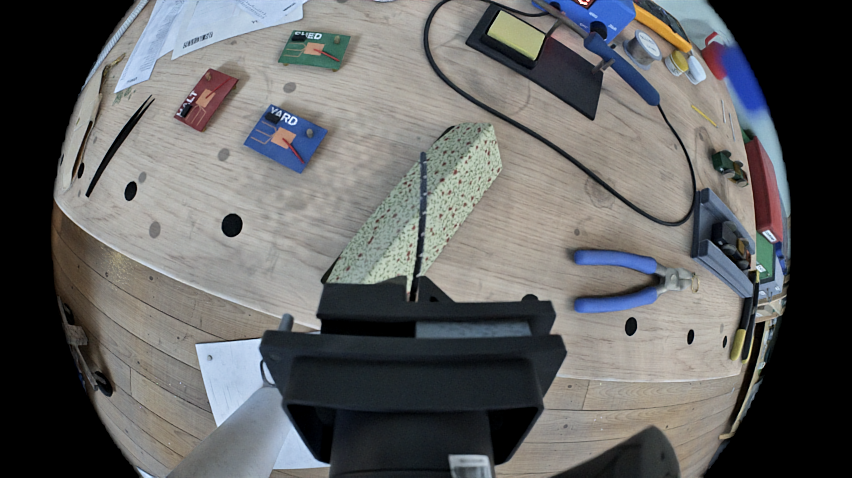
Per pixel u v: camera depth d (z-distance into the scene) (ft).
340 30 0.959
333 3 0.975
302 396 0.320
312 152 0.847
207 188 0.810
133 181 0.760
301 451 3.235
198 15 0.873
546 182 0.991
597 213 1.010
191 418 3.049
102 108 0.750
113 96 0.768
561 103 1.059
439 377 0.351
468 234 0.918
